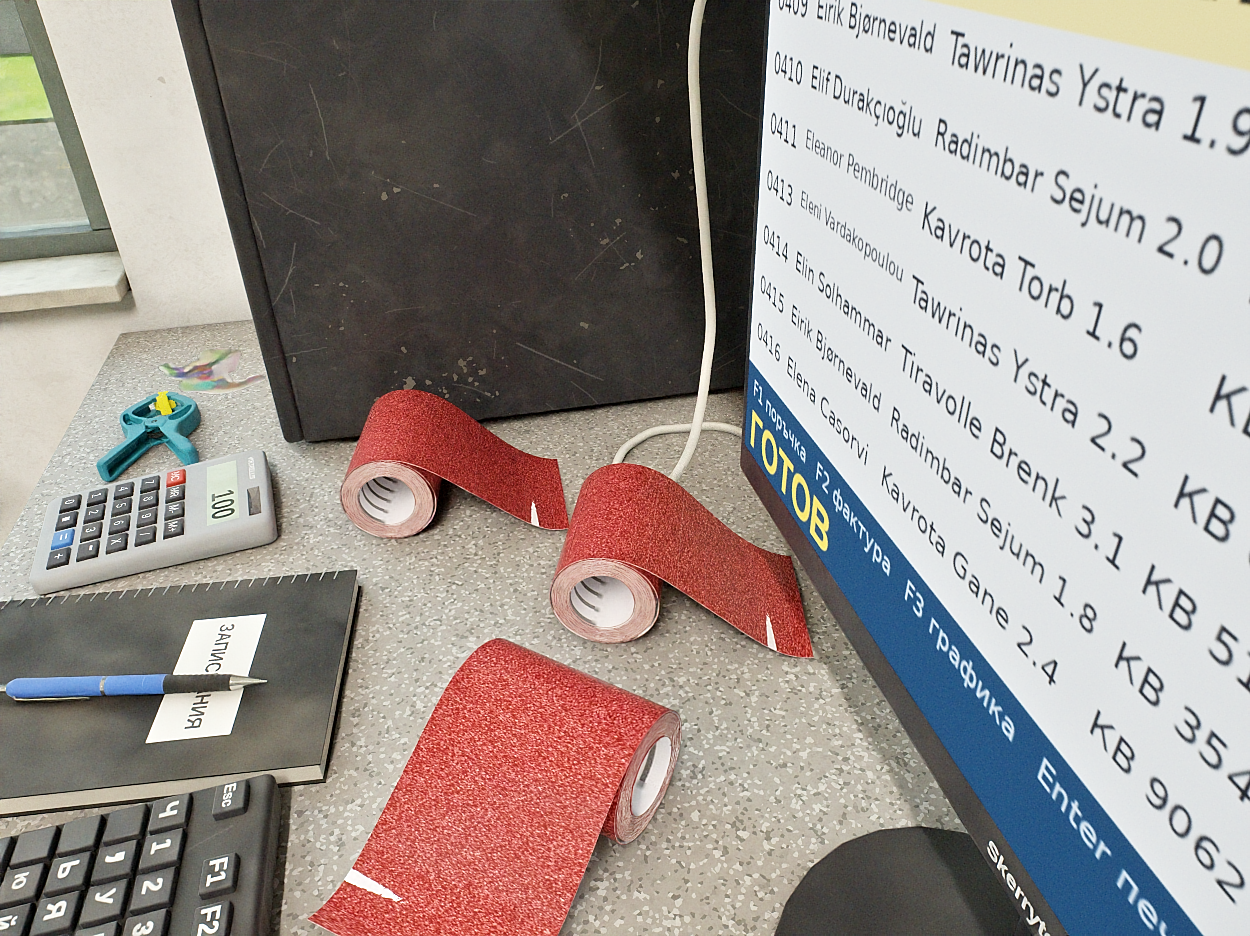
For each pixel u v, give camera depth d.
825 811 0.427
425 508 0.598
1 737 0.457
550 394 0.724
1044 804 0.241
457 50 0.580
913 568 0.294
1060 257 0.206
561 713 0.401
